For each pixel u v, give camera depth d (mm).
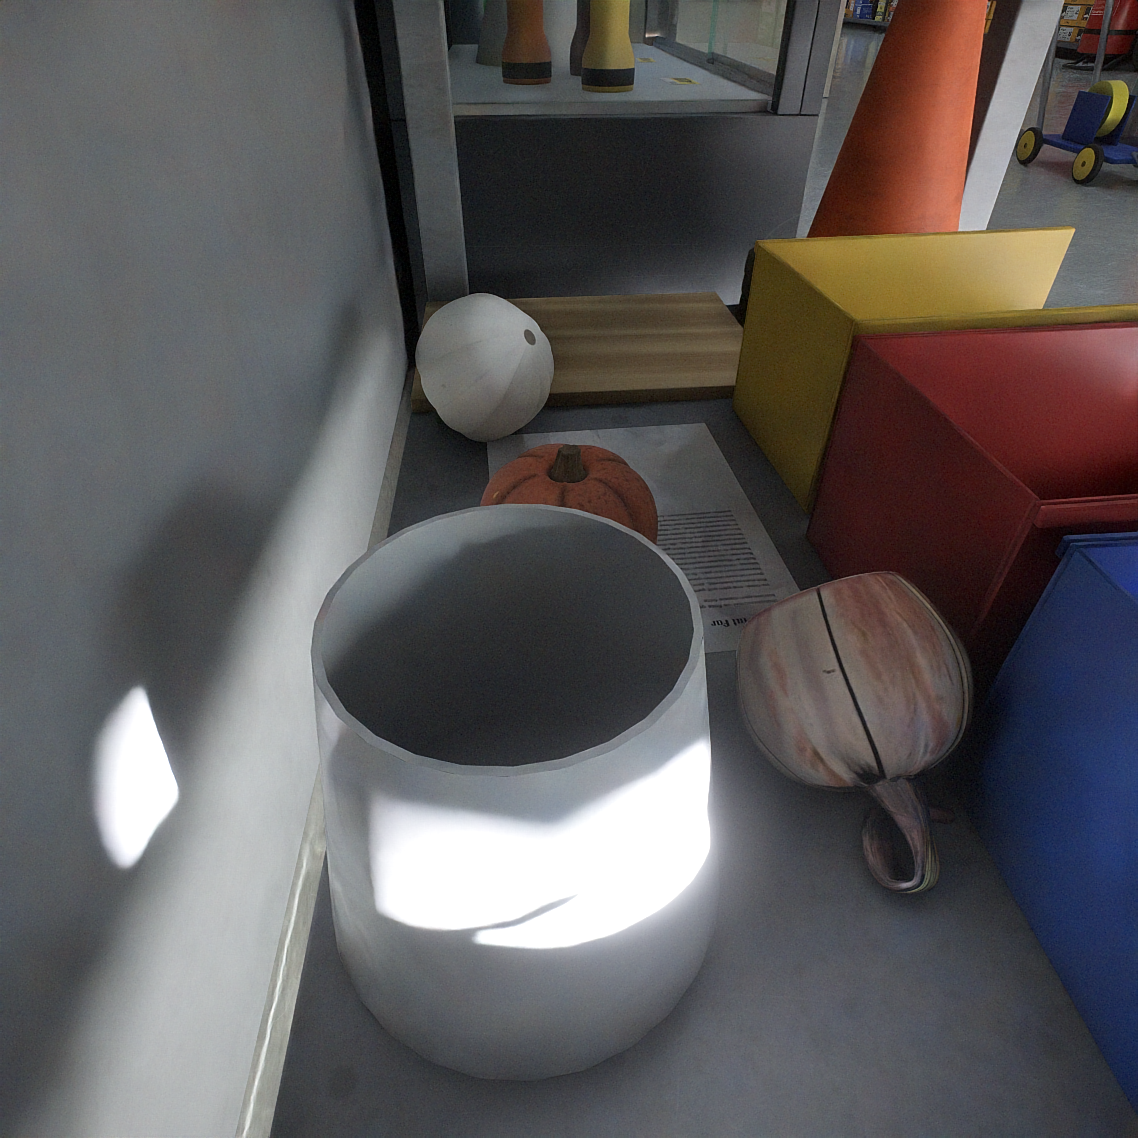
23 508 194
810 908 264
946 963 249
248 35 387
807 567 417
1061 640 236
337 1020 236
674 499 471
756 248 494
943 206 584
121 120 254
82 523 220
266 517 377
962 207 712
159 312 274
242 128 372
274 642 380
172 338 284
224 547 323
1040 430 407
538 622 282
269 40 423
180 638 278
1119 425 411
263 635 365
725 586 403
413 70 606
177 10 303
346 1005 239
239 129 367
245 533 348
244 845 328
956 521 292
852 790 270
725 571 414
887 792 259
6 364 190
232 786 318
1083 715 228
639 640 262
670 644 240
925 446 310
